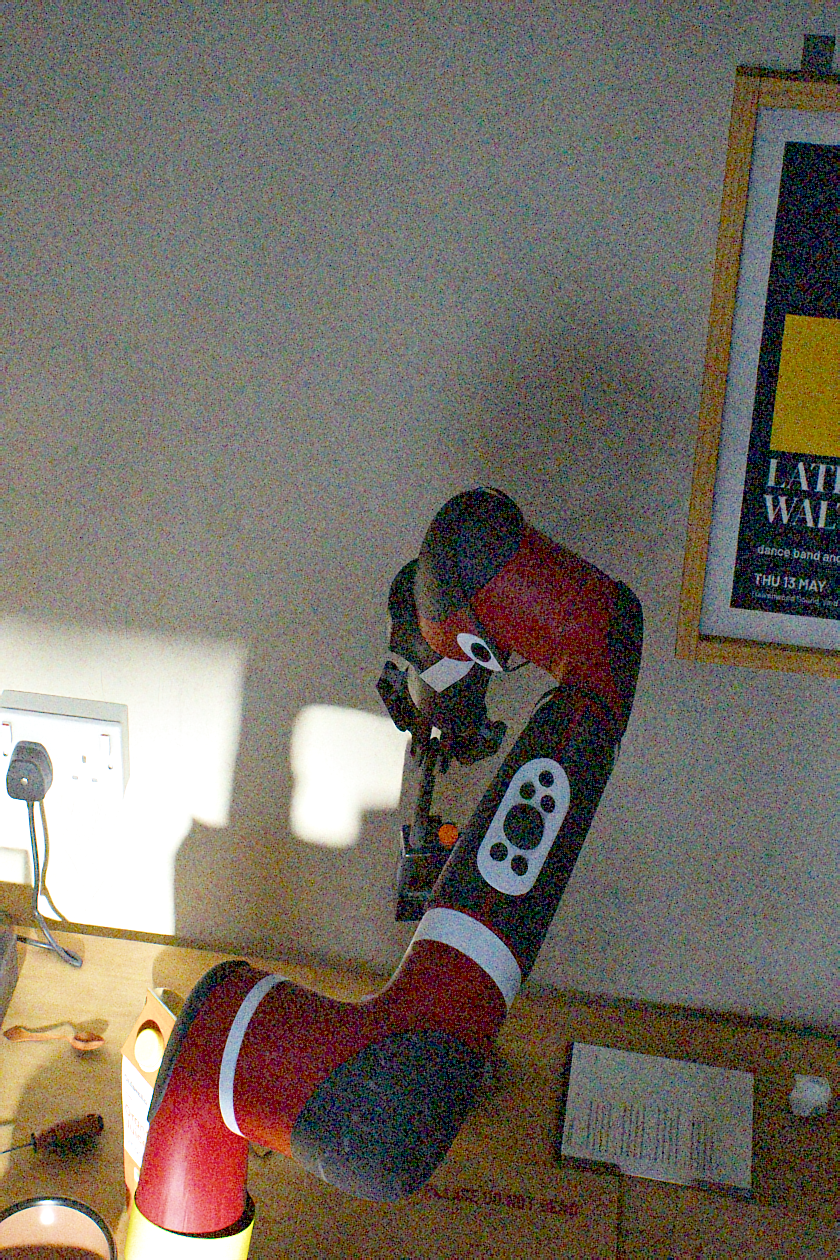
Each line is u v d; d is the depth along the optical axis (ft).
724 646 7.469
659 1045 8.095
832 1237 7.125
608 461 7.300
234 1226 5.607
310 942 8.387
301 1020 5.349
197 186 7.051
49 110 7.003
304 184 6.999
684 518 7.359
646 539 7.413
